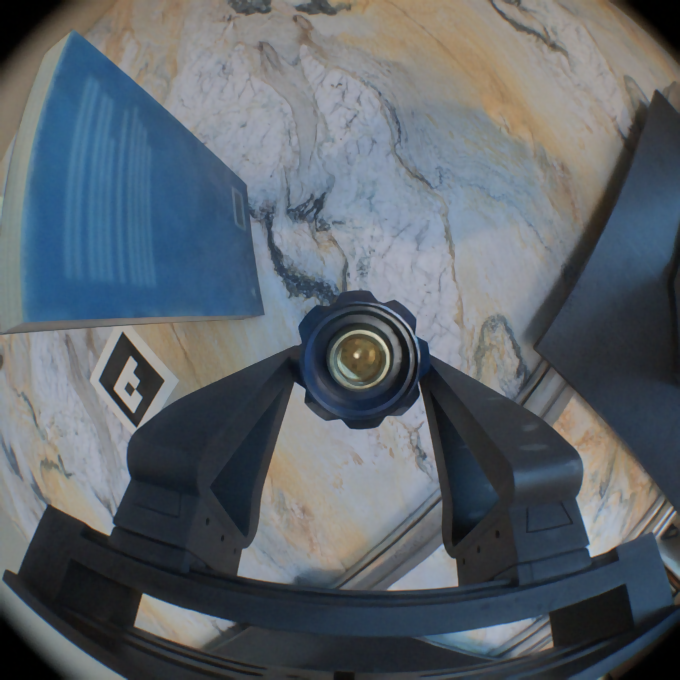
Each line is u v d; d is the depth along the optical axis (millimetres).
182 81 249
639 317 192
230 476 91
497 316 240
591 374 201
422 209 240
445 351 247
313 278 252
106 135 85
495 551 55
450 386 93
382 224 244
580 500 243
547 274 233
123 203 100
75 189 73
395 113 234
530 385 232
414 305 246
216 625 301
